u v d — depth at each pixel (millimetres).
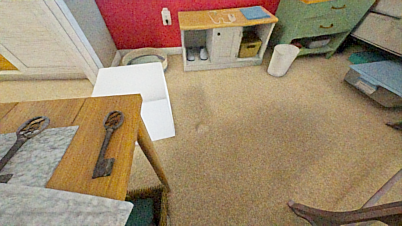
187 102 1407
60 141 298
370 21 1612
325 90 1502
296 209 830
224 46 1600
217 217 836
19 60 1392
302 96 1451
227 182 946
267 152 1077
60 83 1580
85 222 207
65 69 1474
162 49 1933
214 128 1210
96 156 280
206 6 1680
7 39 1285
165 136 1131
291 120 1265
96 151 286
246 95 1467
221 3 1681
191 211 852
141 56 1878
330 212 697
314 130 1202
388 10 1496
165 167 1007
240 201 883
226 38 1543
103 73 1023
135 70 1051
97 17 1545
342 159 1057
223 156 1055
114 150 287
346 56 1878
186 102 1407
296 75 1666
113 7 1595
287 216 847
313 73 1683
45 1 1066
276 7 1797
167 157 1052
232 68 1775
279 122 1251
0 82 1574
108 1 1560
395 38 1470
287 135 1170
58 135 307
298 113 1314
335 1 1430
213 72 1725
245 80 1622
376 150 1106
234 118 1278
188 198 891
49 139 301
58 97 1449
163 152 1077
